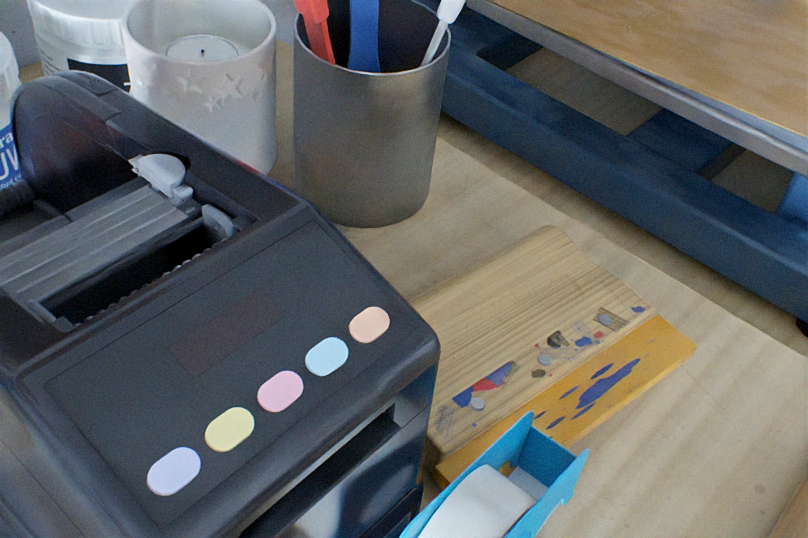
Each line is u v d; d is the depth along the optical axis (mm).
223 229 309
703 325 503
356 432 274
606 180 659
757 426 457
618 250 540
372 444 283
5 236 412
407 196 527
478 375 432
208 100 485
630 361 459
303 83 485
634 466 433
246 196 305
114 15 518
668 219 638
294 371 268
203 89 479
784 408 467
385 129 484
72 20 513
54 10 515
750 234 608
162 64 471
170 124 339
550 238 502
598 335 459
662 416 456
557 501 374
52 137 383
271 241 290
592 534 406
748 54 618
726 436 451
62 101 359
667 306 511
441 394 421
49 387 245
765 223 618
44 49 540
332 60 471
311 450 259
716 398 467
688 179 645
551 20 629
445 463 405
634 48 612
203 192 314
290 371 268
